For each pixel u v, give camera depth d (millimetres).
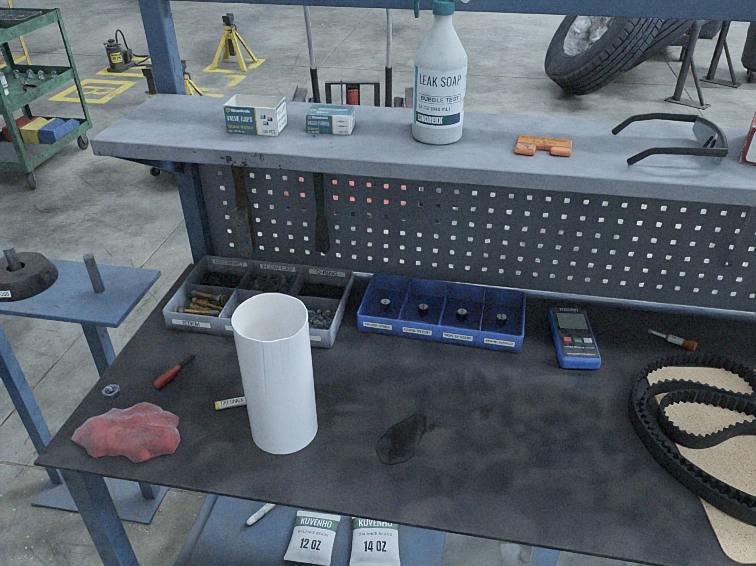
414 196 1341
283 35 6731
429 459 1033
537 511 952
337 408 1126
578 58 4740
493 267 1408
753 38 5171
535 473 1009
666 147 948
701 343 1269
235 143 1059
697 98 5035
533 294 1422
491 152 1024
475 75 5558
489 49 6249
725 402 1108
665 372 1196
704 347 1259
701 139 1047
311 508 959
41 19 3637
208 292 1373
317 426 1086
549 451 1045
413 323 1257
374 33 6789
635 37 4464
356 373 1201
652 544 906
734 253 1253
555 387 1168
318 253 1474
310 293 1403
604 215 1287
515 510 953
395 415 1112
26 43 6492
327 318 1309
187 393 1158
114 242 3241
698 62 5858
